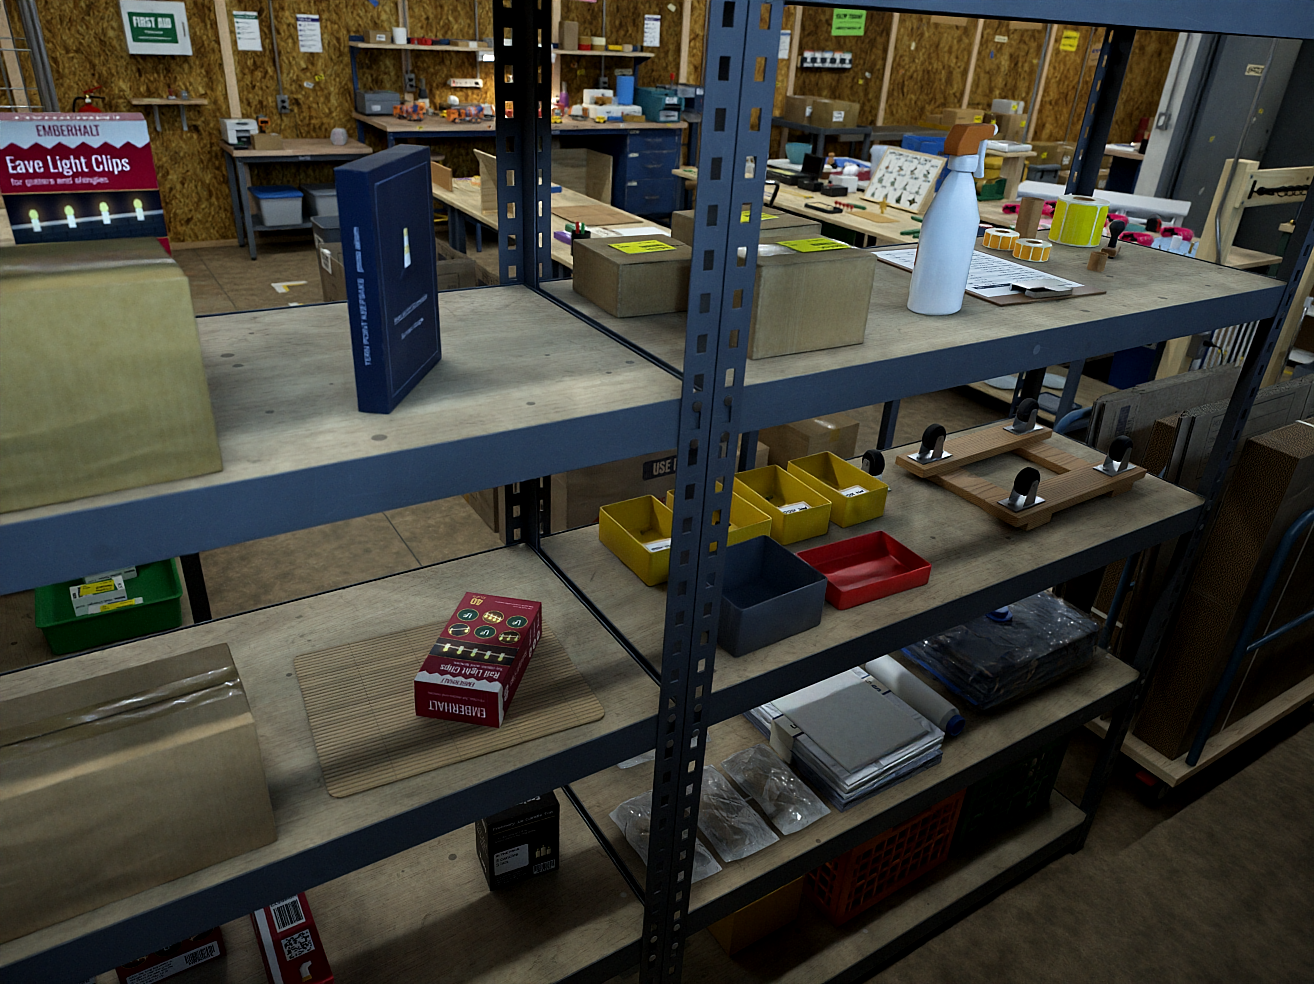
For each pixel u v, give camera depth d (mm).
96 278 661
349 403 890
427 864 1432
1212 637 2048
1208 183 6796
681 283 1199
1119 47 1738
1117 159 7284
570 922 1357
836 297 1088
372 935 1319
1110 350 1345
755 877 1444
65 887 836
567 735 1103
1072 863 2162
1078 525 1648
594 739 1098
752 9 799
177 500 716
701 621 1107
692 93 7828
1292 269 1539
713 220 895
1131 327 1349
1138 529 1645
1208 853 2212
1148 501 1749
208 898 893
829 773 1580
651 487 2891
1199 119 6427
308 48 6416
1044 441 1975
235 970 1261
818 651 1278
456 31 6891
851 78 9014
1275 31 1230
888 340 1162
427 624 1275
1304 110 6825
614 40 7572
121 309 662
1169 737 2188
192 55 6079
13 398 647
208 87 6202
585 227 4253
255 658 1195
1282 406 2201
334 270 4500
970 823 2004
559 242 4091
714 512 1606
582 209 4725
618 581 1403
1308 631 2339
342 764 1037
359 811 984
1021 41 10020
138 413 697
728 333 939
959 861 2022
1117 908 2058
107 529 697
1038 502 1632
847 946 1821
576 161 7571
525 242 1264
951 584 1450
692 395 948
